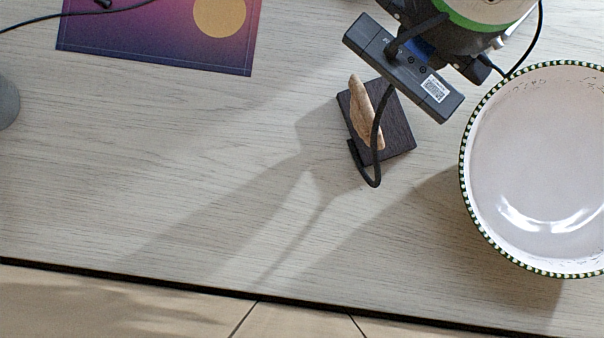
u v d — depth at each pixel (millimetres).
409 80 839
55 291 893
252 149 1185
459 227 1175
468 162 1083
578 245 1125
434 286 1168
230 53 1195
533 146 1151
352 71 1194
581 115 1147
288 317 989
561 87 1119
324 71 1194
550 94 1136
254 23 1199
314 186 1181
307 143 1186
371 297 1168
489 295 1167
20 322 615
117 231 1177
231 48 1196
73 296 867
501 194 1144
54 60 1197
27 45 1199
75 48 1197
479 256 1172
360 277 1170
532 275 1169
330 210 1178
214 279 1171
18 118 1190
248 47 1196
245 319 888
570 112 1149
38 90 1194
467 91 1191
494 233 1079
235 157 1184
